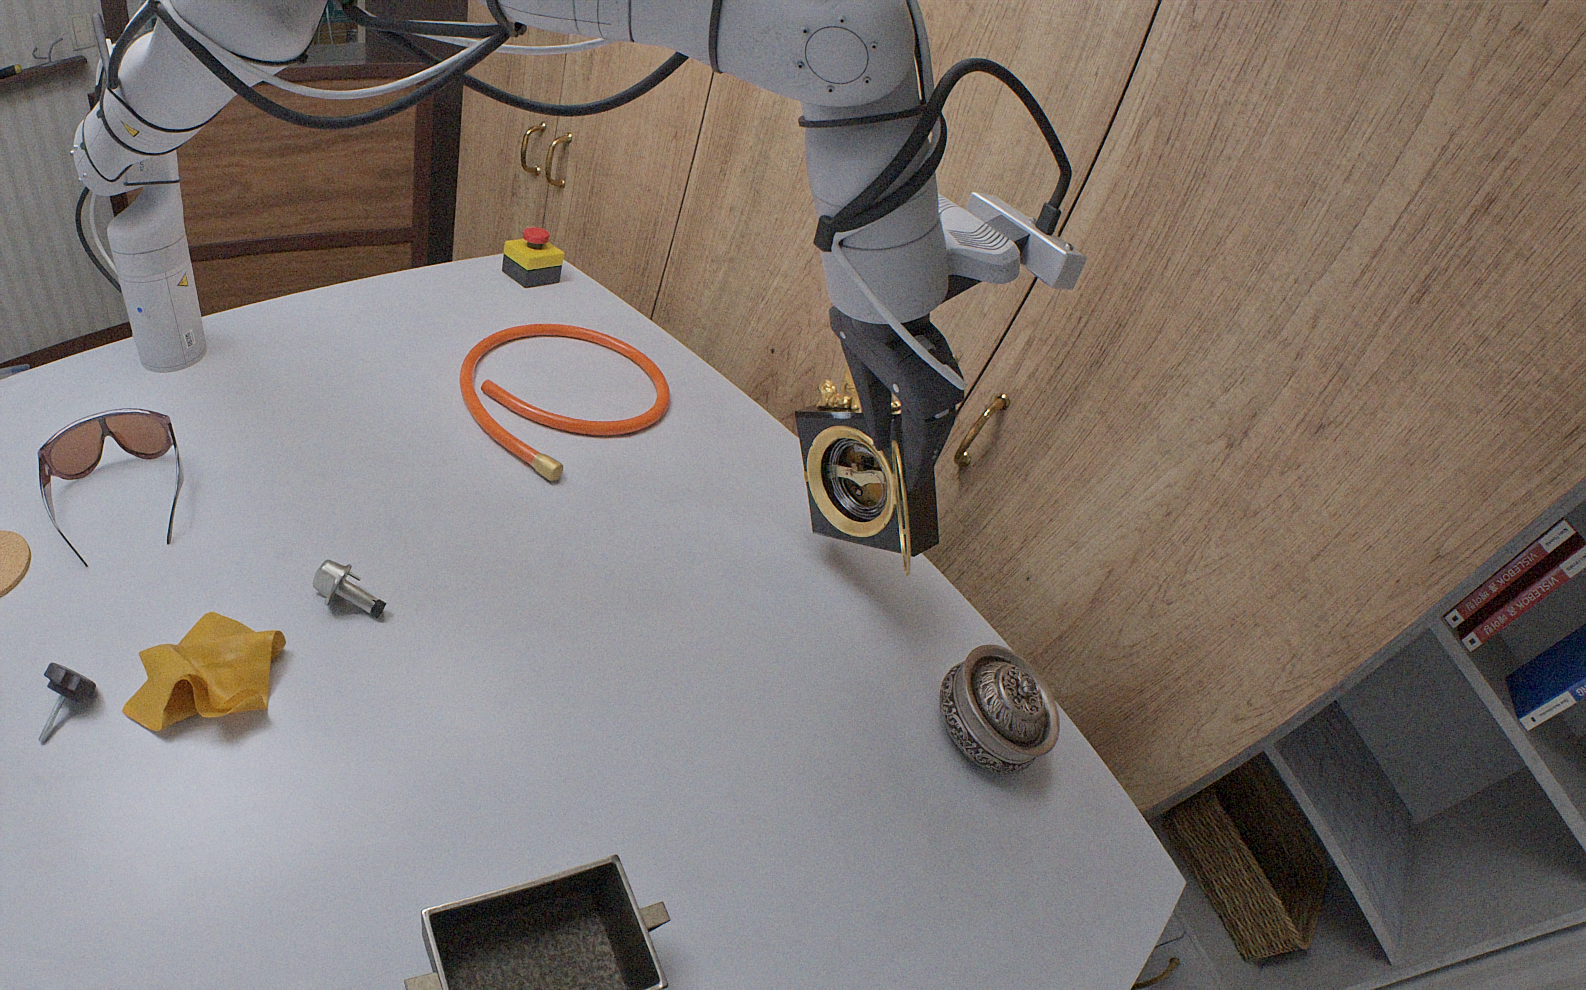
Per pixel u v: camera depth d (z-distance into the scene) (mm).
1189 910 602
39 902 447
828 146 260
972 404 657
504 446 735
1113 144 368
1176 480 443
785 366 911
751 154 792
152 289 743
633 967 388
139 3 5736
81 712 544
